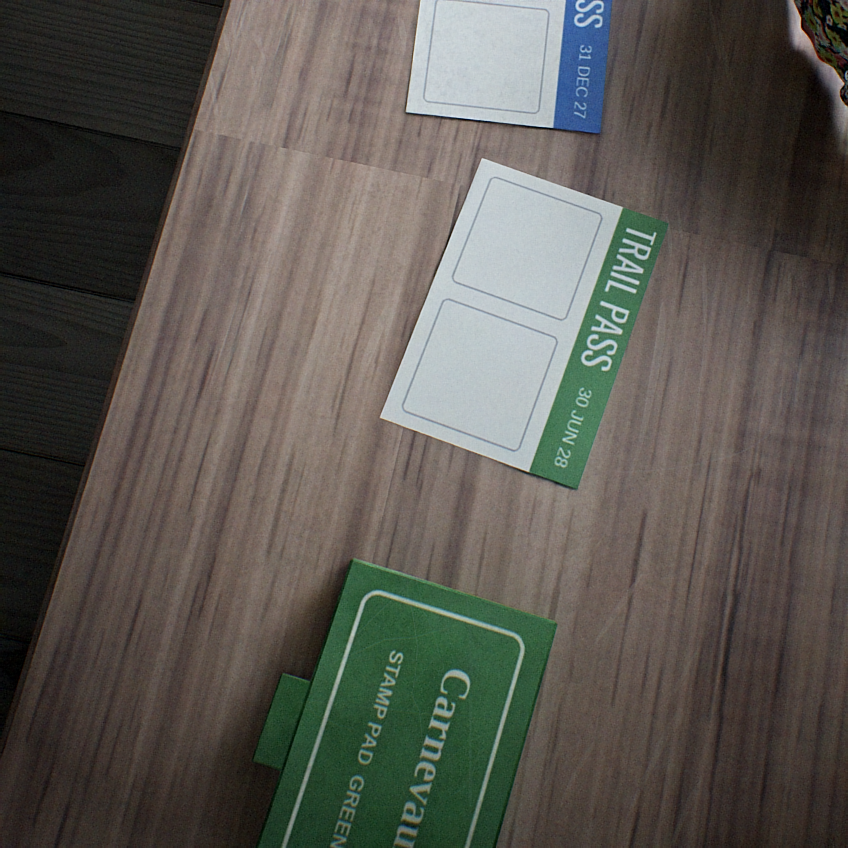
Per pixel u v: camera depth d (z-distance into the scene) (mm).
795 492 553
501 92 596
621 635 535
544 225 579
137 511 541
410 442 552
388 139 588
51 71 1383
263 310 565
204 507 542
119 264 1330
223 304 565
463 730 508
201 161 582
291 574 537
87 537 538
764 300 575
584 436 555
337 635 516
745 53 606
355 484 547
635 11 610
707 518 549
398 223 578
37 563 1250
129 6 1406
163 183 1354
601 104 596
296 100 592
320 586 536
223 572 536
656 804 519
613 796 519
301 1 605
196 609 532
